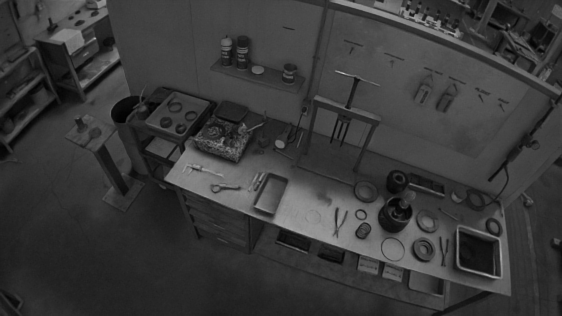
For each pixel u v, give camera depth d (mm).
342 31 1369
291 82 1590
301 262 2052
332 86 1632
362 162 1839
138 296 1855
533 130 1307
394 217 1521
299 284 2114
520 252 2469
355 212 1589
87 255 1961
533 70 3635
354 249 1448
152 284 1936
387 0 5078
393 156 1885
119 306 1773
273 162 1749
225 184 1578
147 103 1966
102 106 3056
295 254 2088
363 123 1774
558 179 3306
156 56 1906
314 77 1649
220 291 1996
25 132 2633
